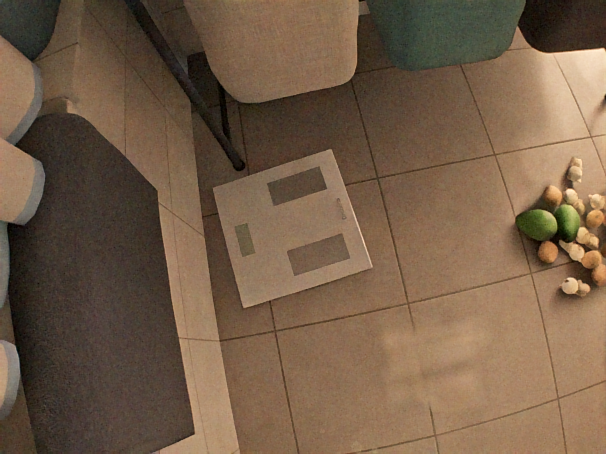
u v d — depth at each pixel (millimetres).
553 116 1064
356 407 945
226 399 955
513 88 1096
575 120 1055
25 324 444
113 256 583
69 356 436
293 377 976
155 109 894
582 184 1010
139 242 678
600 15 738
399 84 1130
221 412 899
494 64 1119
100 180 571
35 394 425
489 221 1015
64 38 573
